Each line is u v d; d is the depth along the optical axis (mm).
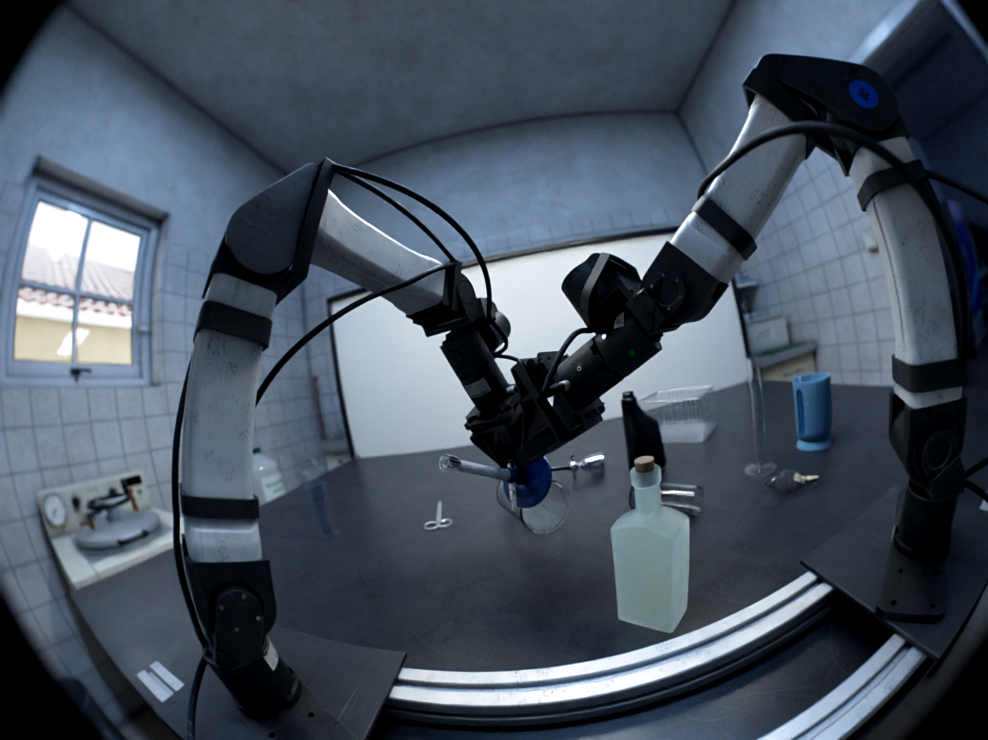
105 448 531
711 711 97
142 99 575
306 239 217
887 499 157
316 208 225
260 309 191
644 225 2095
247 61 936
